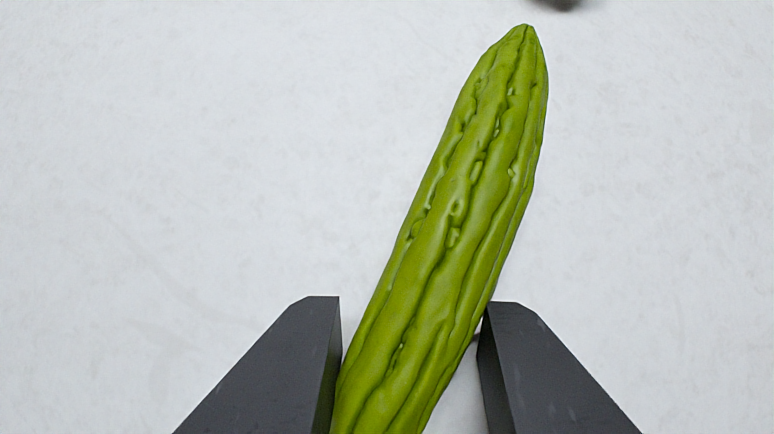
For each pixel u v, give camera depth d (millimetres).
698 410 148
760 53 189
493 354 117
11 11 186
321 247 161
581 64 183
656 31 189
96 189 165
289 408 97
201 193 165
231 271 158
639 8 192
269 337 118
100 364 149
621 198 168
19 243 159
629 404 149
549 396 100
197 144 170
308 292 157
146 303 154
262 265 159
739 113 180
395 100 176
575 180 169
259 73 178
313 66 179
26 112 173
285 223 163
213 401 98
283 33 183
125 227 161
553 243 163
